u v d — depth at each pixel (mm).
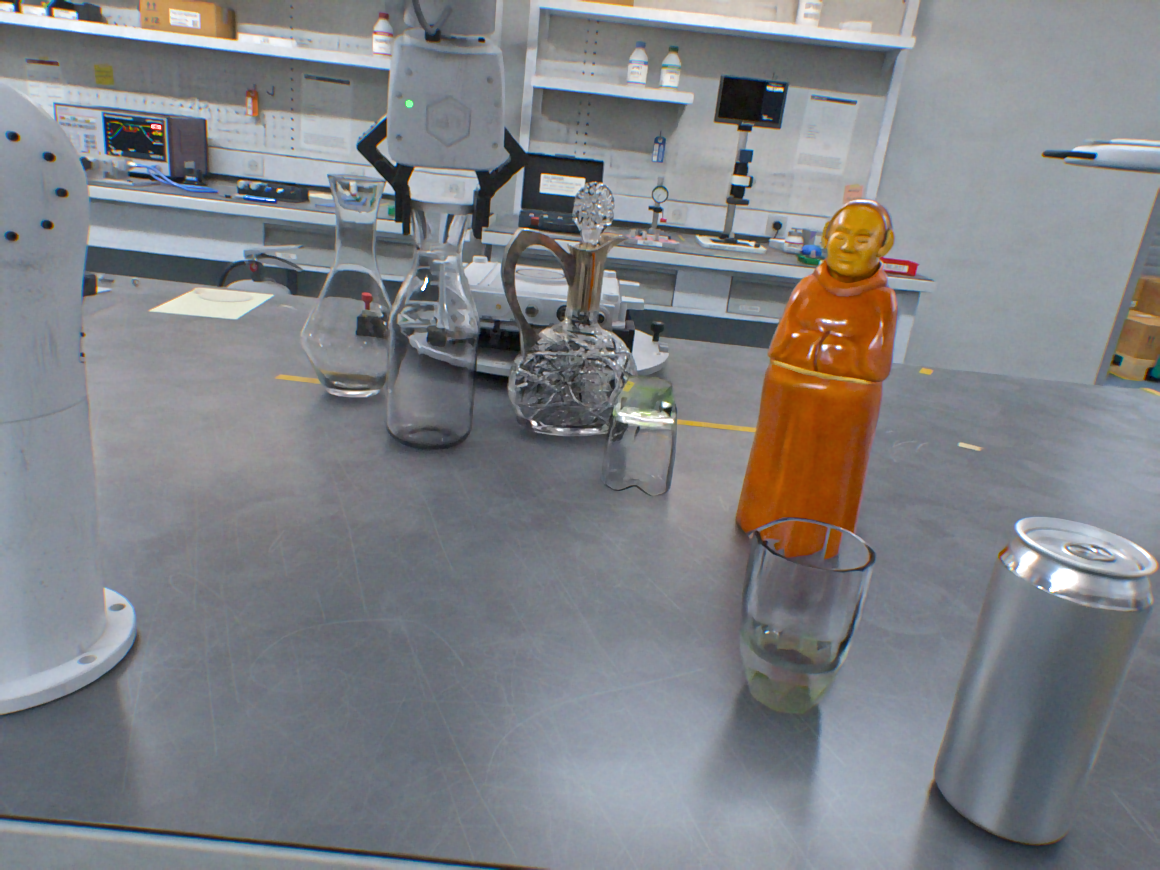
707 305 2950
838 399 663
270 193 3016
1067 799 416
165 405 902
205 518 668
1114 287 3631
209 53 3400
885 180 3517
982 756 424
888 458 995
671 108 3410
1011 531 822
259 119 3475
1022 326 3697
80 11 3186
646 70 3254
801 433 681
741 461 930
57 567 451
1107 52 3339
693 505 798
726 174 3485
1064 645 389
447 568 634
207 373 1023
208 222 2913
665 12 3095
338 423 906
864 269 664
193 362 1059
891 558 735
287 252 2935
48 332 416
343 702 477
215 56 3403
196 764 421
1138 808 467
